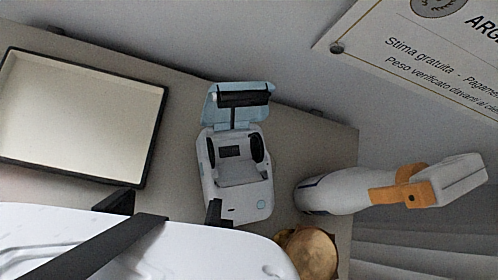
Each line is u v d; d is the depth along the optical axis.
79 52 0.343
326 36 0.274
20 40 0.323
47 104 0.312
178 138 0.360
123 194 0.142
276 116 0.414
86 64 0.343
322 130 0.435
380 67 0.303
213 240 0.078
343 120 0.487
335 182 0.312
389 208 0.984
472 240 0.404
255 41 0.326
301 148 0.415
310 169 0.412
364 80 0.361
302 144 0.417
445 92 0.322
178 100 0.372
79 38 0.381
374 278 0.532
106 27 0.347
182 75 0.382
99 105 0.331
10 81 0.304
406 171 0.243
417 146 0.535
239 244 0.078
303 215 0.391
